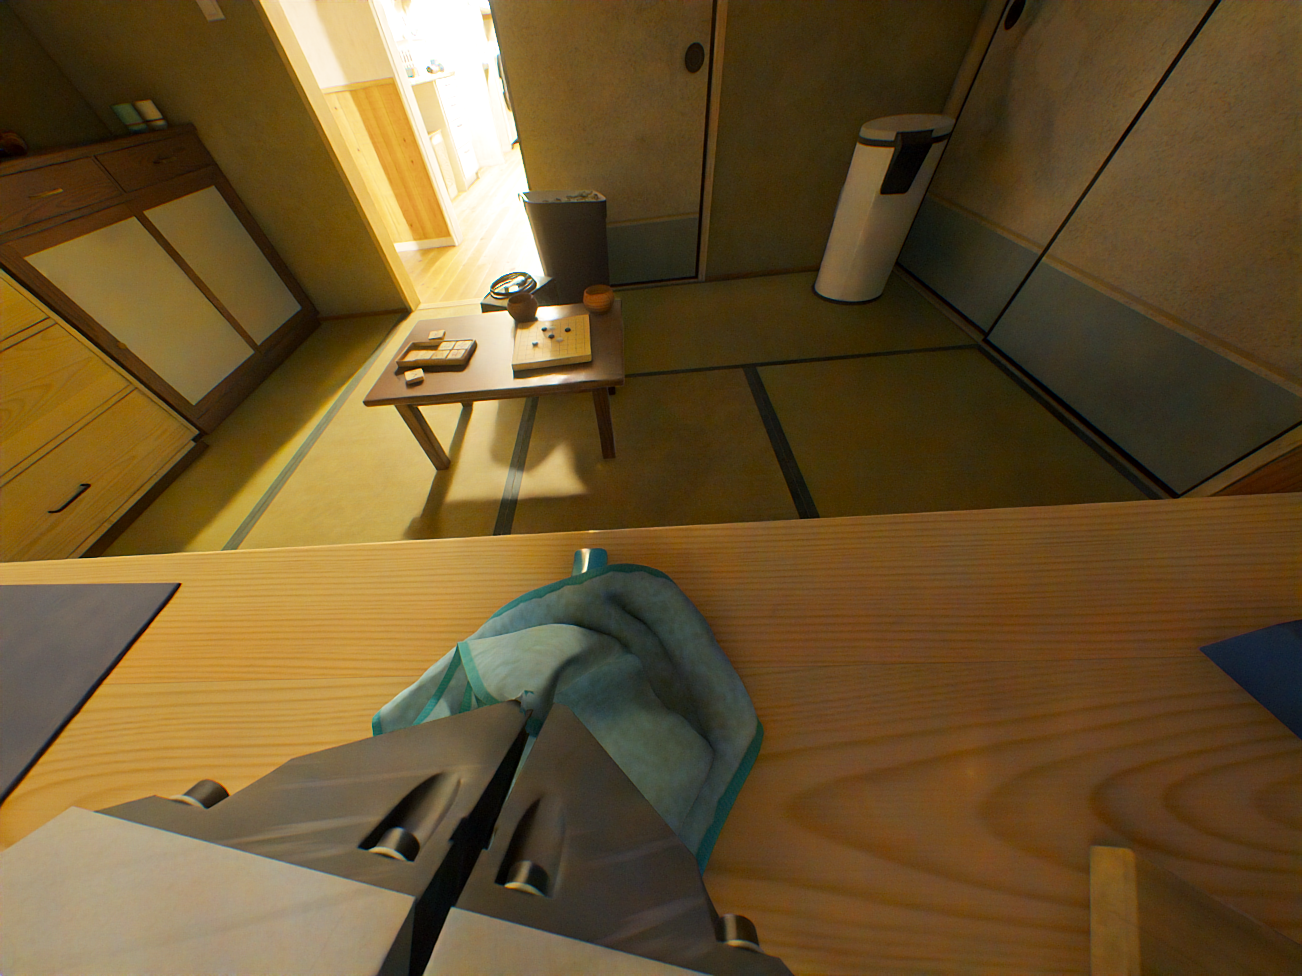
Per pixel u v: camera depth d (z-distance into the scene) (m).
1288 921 0.114
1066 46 1.193
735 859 0.134
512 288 1.551
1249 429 0.864
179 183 1.585
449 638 0.196
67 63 1.507
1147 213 1.012
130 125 1.453
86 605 0.229
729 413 1.388
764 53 1.482
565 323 1.197
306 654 0.198
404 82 2.364
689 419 1.389
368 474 1.373
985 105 1.468
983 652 0.167
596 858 0.054
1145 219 1.016
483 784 0.065
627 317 1.938
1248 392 0.862
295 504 1.312
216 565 0.241
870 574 0.195
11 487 1.070
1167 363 0.990
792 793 0.143
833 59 1.494
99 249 1.320
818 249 2.000
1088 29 1.135
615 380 1.016
